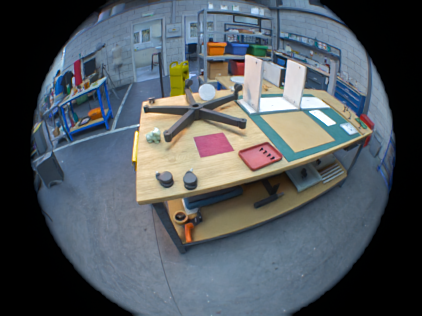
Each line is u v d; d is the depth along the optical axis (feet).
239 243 4.004
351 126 3.312
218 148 2.597
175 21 12.239
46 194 4.117
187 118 2.854
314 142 2.704
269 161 2.370
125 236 3.937
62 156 6.477
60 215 3.685
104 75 13.190
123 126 8.487
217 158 2.439
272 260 3.489
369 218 3.437
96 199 4.801
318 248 3.448
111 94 13.106
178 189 2.018
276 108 3.565
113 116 9.523
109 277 2.602
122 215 4.493
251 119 3.271
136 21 10.751
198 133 2.906
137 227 4.246
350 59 6.780
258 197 4.334
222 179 2.145
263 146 2.625
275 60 13.554
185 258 3.645
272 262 3.439
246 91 3.591
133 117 9.211
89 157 6.511
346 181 5.319
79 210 4.246
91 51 10.265
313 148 2.588
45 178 4.184
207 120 3.232
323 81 8.946
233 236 4.182
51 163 4.321
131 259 3.377
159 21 18.943
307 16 8.595
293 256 3.463
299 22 10.198
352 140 2.843
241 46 7.559
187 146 2.642
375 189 4.490
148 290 2.664
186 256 3.695
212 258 3.672
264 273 3.203
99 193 5.029
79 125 7.445
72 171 5.704
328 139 2.791
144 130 3.006
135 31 18.824
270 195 4.363
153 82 14.368
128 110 10.005
